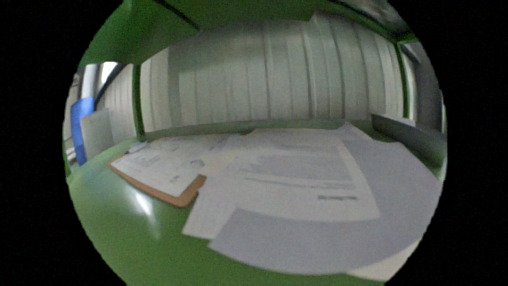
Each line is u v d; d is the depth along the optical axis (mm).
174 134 364
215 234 59
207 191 97
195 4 166
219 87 653
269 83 609
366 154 128
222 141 233
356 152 140
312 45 517
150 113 726
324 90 598
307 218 65
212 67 616
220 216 74
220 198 90
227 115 699
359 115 607
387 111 549
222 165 141
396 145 132
